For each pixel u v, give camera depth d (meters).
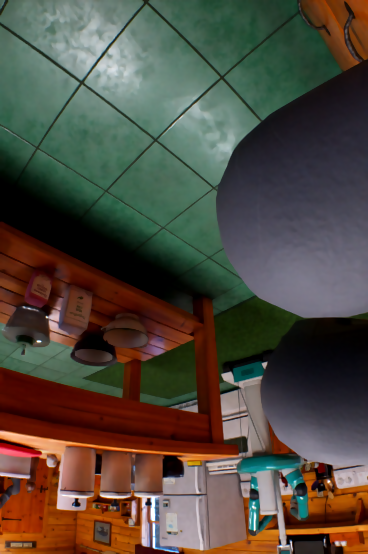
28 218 1.326
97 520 5.055
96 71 0.861
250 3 0.726
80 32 0.764
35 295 1.203
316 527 2.512
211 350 1.696
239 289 1.855
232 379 2.729
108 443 0.975
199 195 1.280
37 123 0.979
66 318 1.275
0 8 0.677
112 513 4.904
